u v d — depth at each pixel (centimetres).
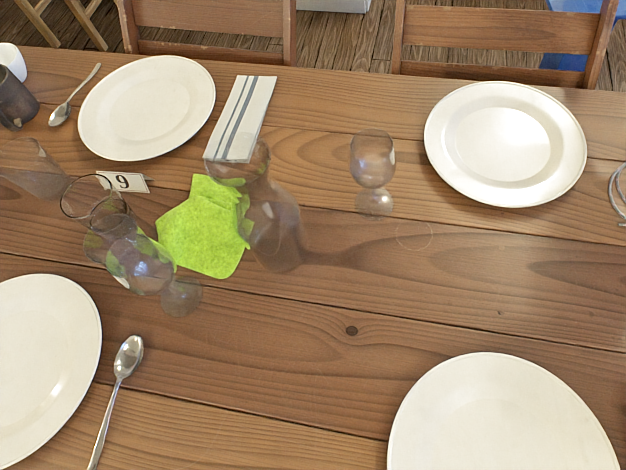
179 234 73.3
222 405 61.5
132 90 92.7
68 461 59.4
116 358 64.8
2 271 74.6
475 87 84.8
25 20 234.2
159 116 88.4
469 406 58.2
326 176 79.4
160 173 82.5
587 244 69.4
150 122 87.8
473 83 88.1
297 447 58.2
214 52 112.2
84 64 99.6
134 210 78.8
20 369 65.0
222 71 95.2
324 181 78.9
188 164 83.1
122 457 59.1
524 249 69.7
